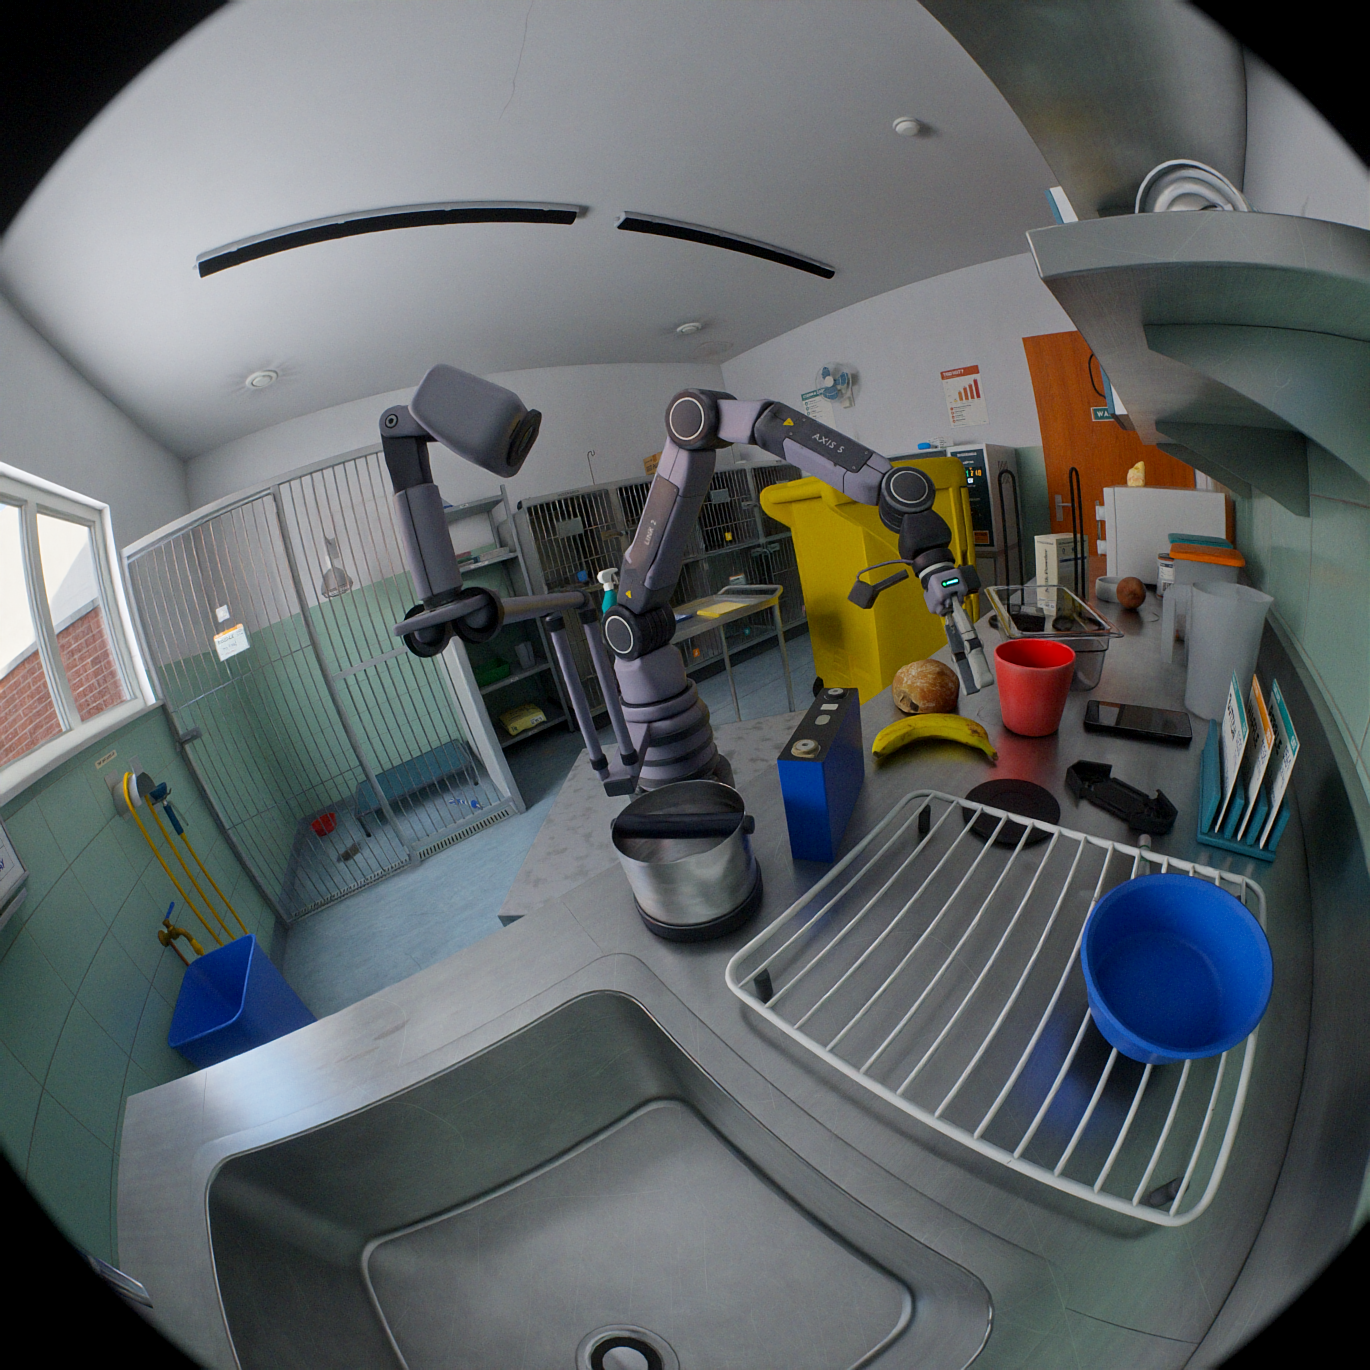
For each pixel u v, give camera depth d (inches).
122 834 26.56
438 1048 10.67
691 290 91.24
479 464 9.34
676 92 26.78
